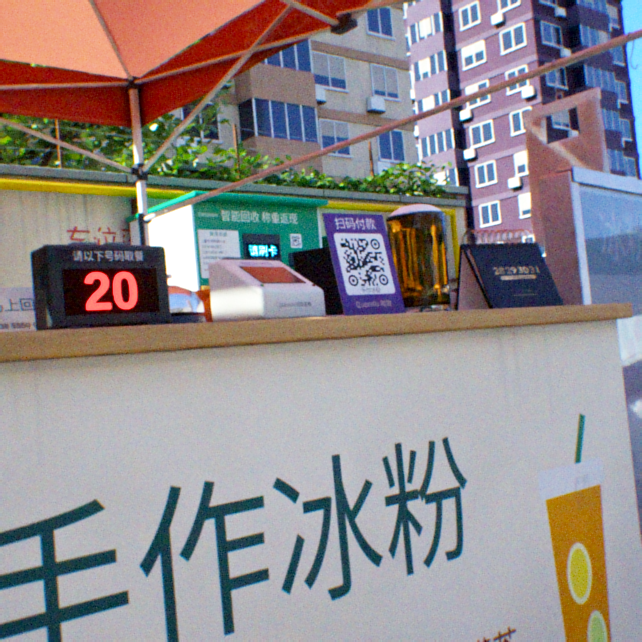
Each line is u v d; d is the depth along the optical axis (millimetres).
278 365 973
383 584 1041
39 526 782
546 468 1268
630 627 1366
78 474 810
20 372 785
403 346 1103
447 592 1110
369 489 1042
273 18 3309
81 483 811
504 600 1180
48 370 801
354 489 1027
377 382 1068
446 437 1138
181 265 5476
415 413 1105
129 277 883
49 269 835
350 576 1009
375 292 1140
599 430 1365
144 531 847
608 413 1386
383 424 1067
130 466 845
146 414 861
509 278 1378
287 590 950
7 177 5494
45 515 786
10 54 3696
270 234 5746
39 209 5609
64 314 839
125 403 848
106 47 3851
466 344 1182
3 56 3701
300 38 3148
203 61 3692
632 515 1401
